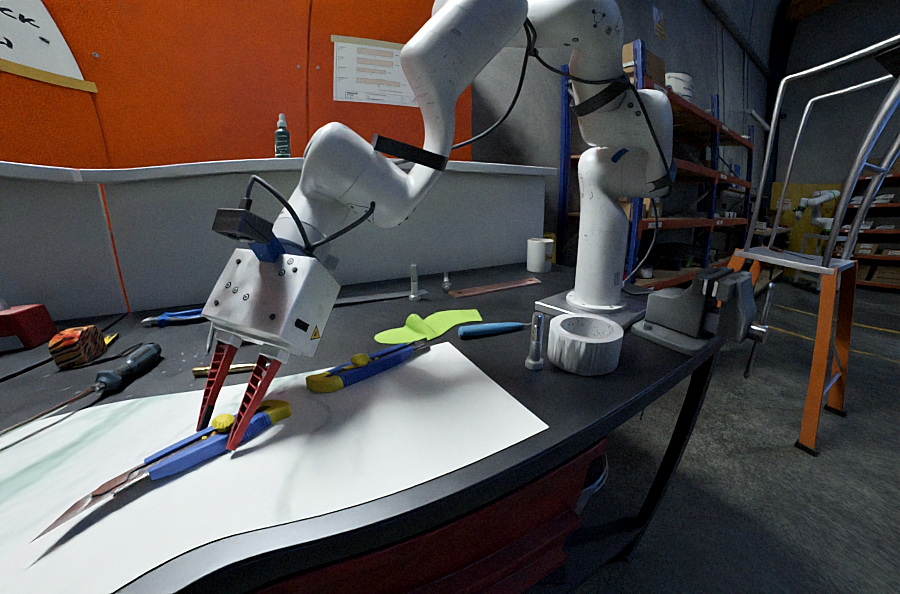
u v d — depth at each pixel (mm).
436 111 333
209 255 654
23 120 575
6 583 157
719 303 1553
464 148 1193
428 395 372
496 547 351
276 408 307
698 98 2891
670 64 2518
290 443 279
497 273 964
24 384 318
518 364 446
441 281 876
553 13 336
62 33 577
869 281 3429
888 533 845
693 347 439
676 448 679
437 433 308
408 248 903
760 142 4393
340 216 388
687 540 811
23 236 466
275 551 168
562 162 2015
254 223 274
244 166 611
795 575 722
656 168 480
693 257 2261
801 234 4069
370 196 345
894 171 3242
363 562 216
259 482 225
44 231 474
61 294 500
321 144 304
